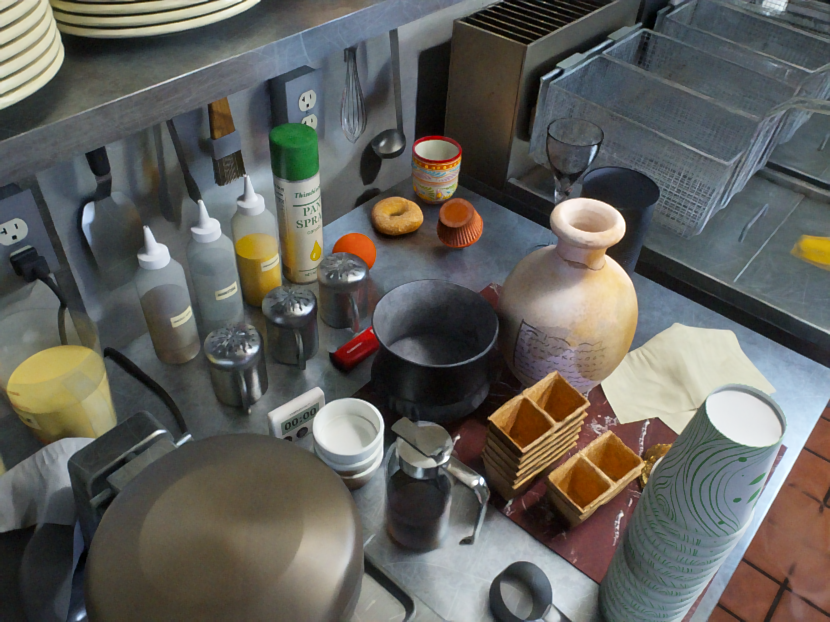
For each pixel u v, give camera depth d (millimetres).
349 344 950
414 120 1359
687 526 530
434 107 1390
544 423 745
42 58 558
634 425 888
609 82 1335
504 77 1159
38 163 563
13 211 780
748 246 1180
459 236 1095
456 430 871
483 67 1177
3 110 567
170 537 518
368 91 1214
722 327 1031
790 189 1315
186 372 924
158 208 989
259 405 889
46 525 685
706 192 1296
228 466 564
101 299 989
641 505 582
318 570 509
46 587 648
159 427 635
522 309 805
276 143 905
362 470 774
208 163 1019
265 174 1119
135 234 952
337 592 505
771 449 464
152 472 565
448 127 1297
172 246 1042
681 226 1148
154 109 620
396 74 1183
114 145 889
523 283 813
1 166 541
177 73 628
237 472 561
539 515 789
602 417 896
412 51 1254
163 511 533
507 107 1185
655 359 945
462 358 924
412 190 1258
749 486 488
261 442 590
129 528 524
